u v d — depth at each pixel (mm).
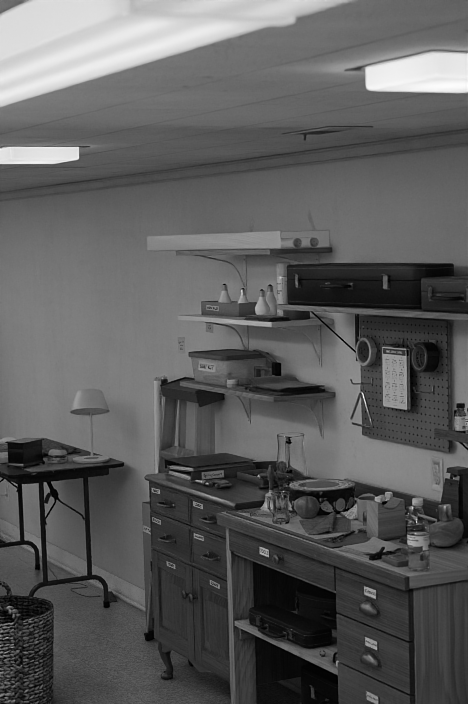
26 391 8701
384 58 2733
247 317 5588
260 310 5729
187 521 5736
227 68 2818
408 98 3544
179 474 5958
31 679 5641
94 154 5380
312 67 2843
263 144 5093
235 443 6284
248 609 5248
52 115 3723
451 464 4871
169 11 1662
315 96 3424
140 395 7174
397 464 5164
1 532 9102
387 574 4232
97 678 6149
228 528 5207
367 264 4862
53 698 5894
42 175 6854
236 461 5944
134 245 7127
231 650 5246
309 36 2407
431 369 4847
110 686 6032
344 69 2893
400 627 4226
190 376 6648
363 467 5368
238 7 1648
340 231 5410
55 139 4562
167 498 5901
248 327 6111
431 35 2436
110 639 6750
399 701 4255
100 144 4851
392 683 4283
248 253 5496
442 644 4243
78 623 7052
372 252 5224
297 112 3843
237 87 3173
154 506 6023
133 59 2085
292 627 4903
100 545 7778
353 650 4470
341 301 4936
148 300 7017
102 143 4806
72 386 8007
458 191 4743
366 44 2528
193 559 5714
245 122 4121
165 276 6825
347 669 4509
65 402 8120
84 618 7143
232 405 6288
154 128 4242
